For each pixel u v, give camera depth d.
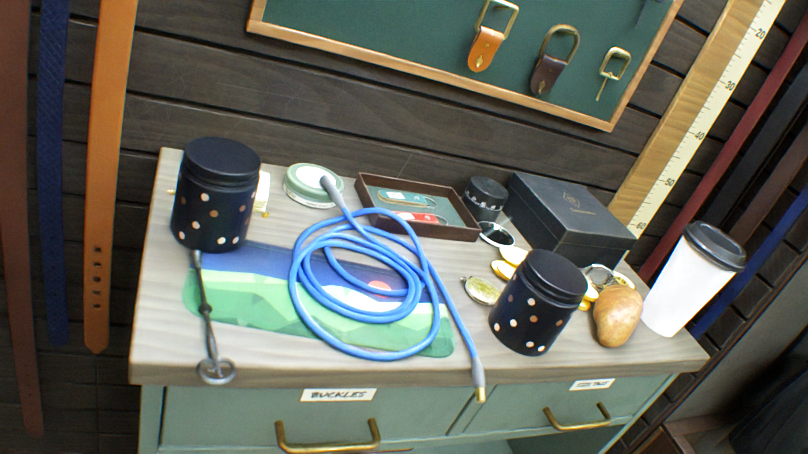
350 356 0.436
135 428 0.896
